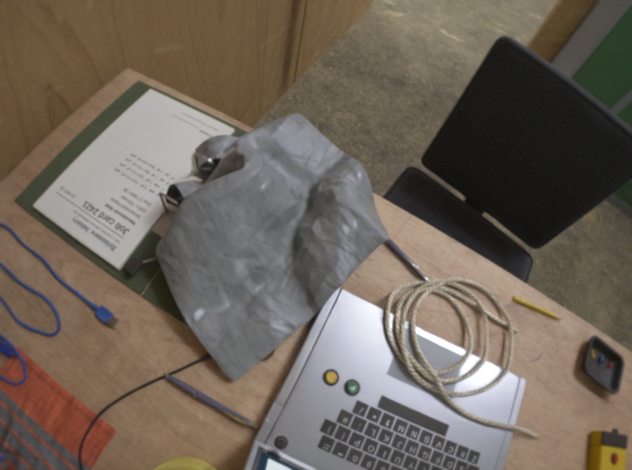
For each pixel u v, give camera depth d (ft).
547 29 5.323
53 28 1.616
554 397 1.585
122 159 1.790
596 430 1.525
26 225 1.580
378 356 1.514
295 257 1.671
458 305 1.712
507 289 1.821
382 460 1.322
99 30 1.918
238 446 1.330
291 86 5.645
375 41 6.600
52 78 1.802
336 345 1.511
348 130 5.393
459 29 7.453
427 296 1.737
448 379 1.484
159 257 1.478
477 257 1.879
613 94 4.362
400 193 3.137
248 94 4.425
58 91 1.896
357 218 1.644
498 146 2.626
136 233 1.627
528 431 1.445
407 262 1.779
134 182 1.742
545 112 2.213
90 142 1.833
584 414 1.559
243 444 1.337
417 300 1.676
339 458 1.307
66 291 1.483
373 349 1.524
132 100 2.003
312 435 1.335
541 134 2.335
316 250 1.605
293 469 1.178
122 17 2.019
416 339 1.543
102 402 1.313
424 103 5.969
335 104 5.605
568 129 2.173
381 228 1.663
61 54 1.766
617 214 5.689
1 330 1.347
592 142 2.099
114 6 1.907
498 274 1.853
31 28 1.493
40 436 1.195
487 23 7.911
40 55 1.639
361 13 6.786
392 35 6.805
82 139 1.835
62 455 1.182
